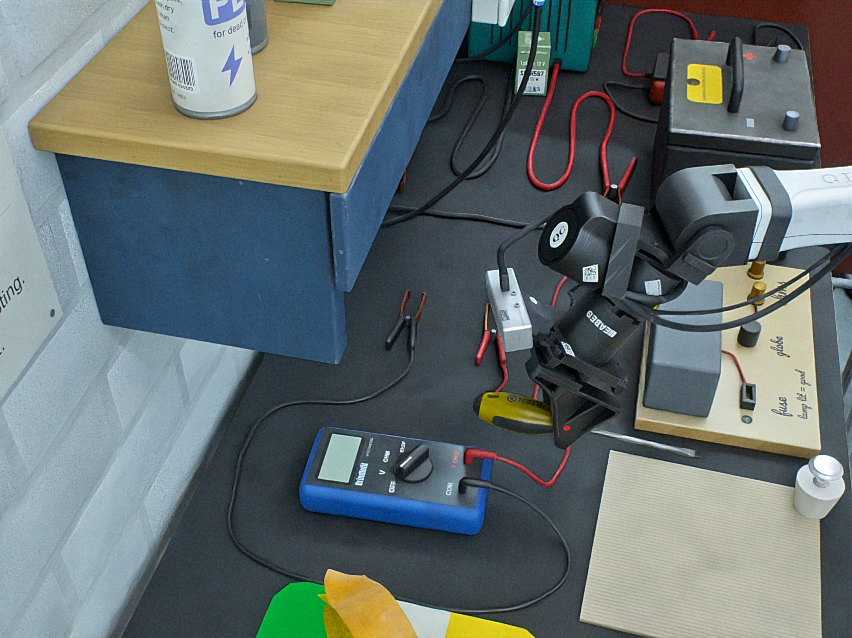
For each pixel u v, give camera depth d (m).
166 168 0.676
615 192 1.402
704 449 1.074
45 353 0.750
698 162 1.237
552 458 1.063
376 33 0.777
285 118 0.684
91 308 0.807
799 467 1.057
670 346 1.063
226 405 1.145
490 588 0.947
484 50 1.670
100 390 0.846
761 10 1.873
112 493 0.896
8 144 0.665
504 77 1.659
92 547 0.875
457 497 0.974
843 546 0.985
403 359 1.171
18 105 0.671
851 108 1.956
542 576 0.957
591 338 0.897
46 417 0.766
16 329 0.700
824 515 1.001
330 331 0.770
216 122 0.680
